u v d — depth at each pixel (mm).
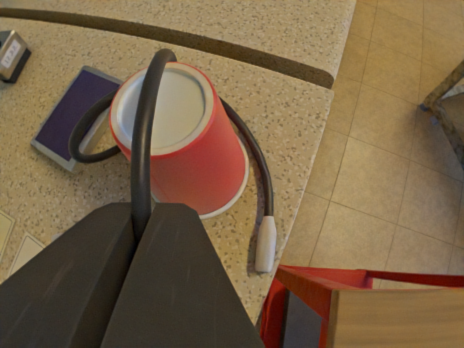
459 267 1022
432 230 1074
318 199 1127
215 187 169
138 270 69
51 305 56
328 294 196
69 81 245
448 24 1413
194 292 64
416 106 1242
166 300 61
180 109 127
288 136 223
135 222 91
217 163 150
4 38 220
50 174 218
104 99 148
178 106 128
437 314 168
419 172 1148
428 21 1414
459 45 1364
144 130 94
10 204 211
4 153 226
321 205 1119
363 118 1225
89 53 254
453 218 1084
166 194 164
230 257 197
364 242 1072
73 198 212
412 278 623
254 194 210
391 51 1338
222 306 61
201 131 121
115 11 270
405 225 1085
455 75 943
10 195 213
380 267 1041
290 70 259
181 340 52
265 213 197
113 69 246
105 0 277
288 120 226
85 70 232
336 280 896
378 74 1294
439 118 1124
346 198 1125
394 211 1103
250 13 262
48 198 212
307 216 1108
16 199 212
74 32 265
